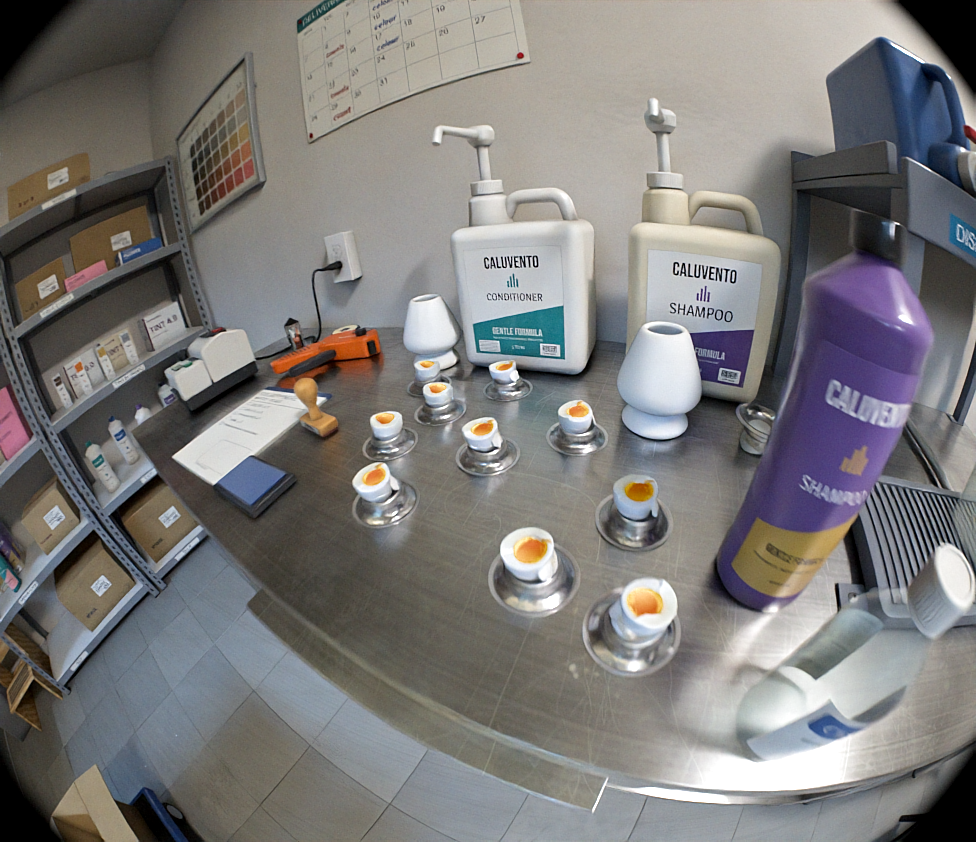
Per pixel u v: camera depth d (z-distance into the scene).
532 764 0.169
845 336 0.100
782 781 0.080
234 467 0.398
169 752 0.548
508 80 0.431
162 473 0.423
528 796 0.590
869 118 0.113
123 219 0.883
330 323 0.962
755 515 0.178
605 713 0.159
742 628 0.180
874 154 0.104
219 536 0.310
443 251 0.685
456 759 0.177
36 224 0.476
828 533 0.134
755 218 0.306
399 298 0.802
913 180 0.072
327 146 0.644
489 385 0.516
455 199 0.609
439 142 0.330
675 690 0.160
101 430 1.137
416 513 0.322
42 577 0.588
